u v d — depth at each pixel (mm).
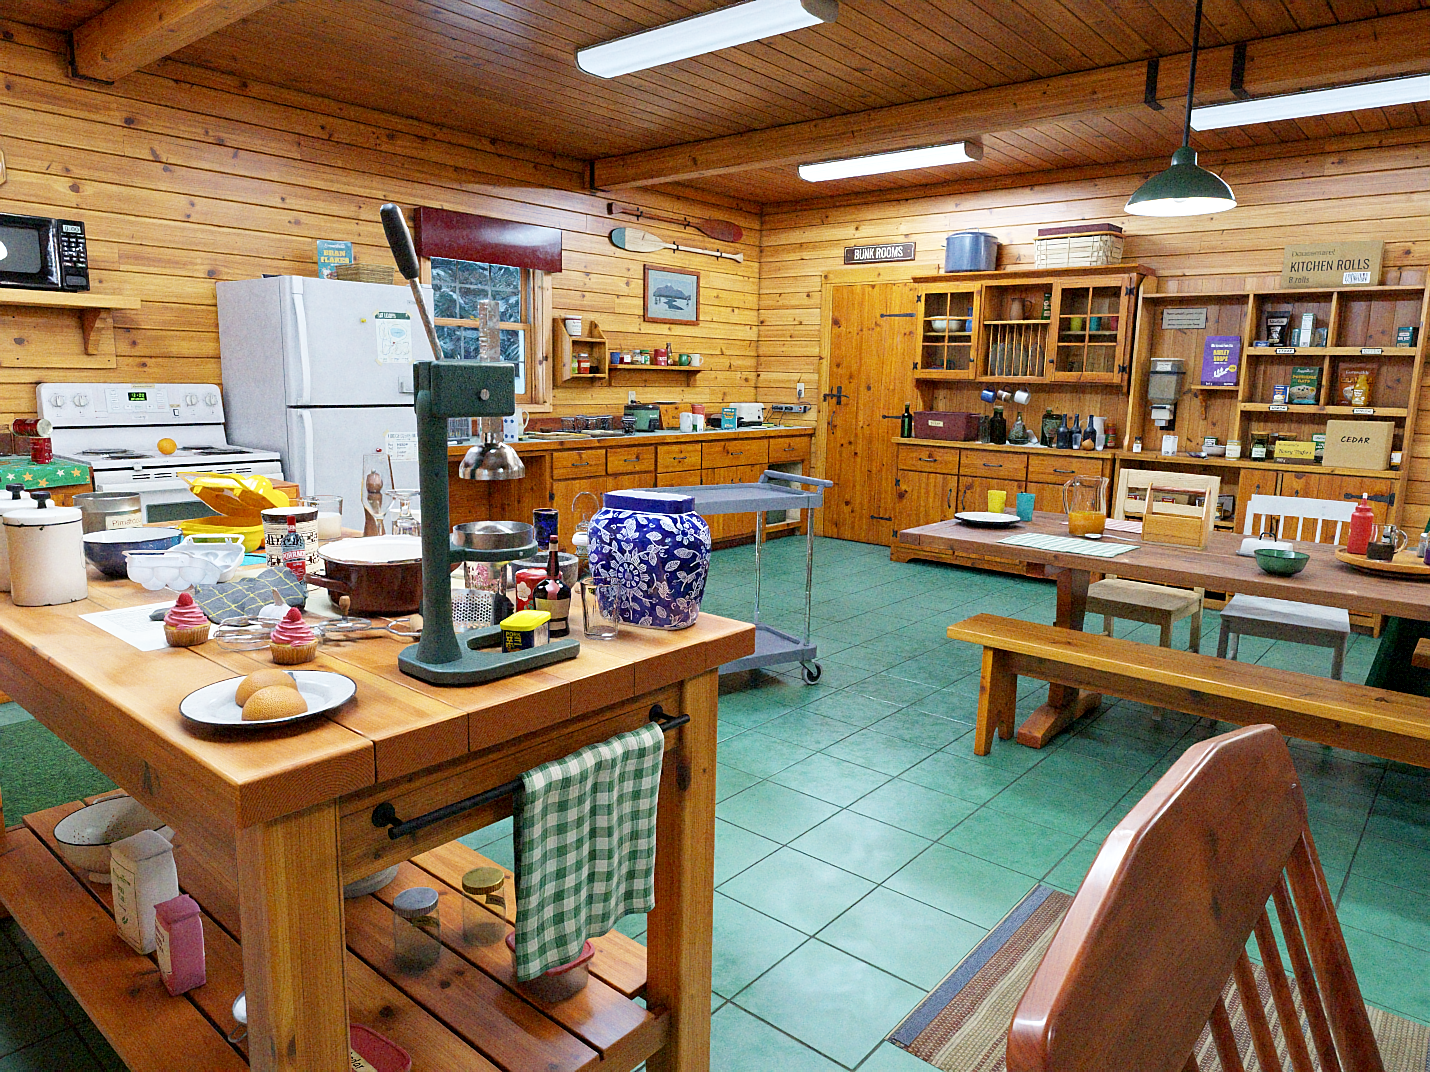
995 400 6759
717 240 7532
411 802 1215
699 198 7288
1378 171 5212
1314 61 3718
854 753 3372
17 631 1503
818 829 2803
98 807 2146
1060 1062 404
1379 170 5210
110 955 1790
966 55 4116
